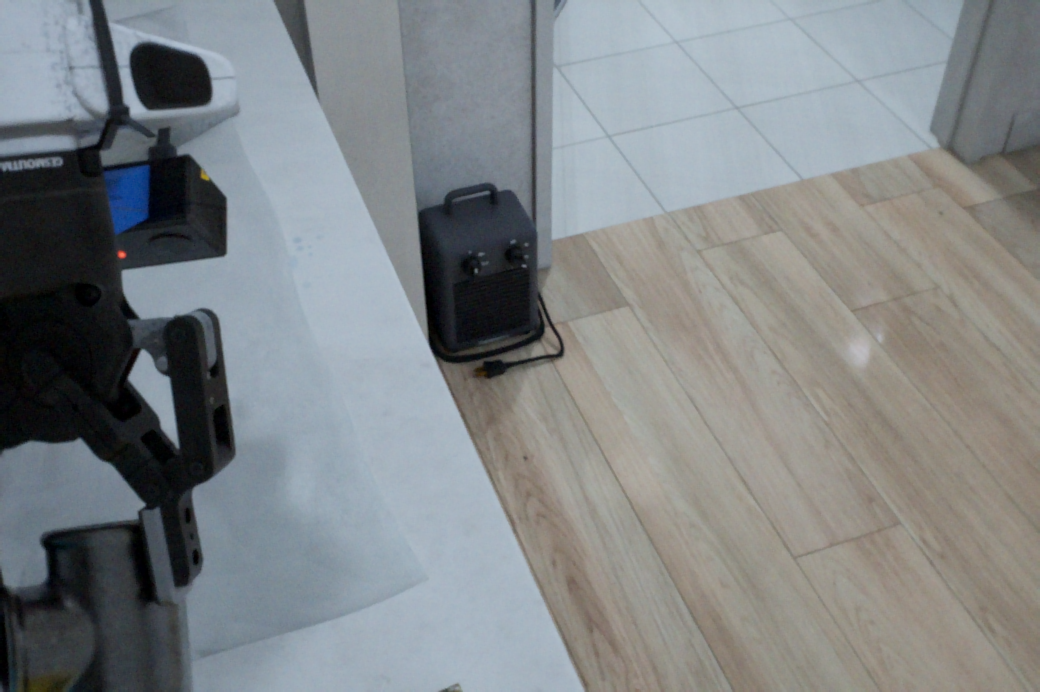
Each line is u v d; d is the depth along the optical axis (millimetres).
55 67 391
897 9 2881
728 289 2145
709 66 2702
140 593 435
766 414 1922
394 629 575
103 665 428
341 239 795
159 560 426
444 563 603
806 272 2176
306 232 800
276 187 838
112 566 432
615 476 1834
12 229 388
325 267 774
